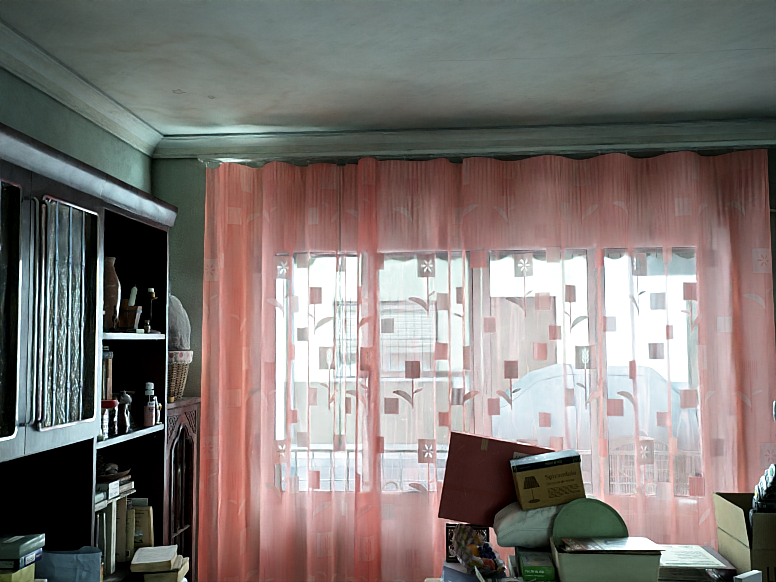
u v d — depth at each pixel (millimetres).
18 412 2045
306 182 3620
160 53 2659
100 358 2510
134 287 3044
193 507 3571
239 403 3495
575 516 2917
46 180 2194
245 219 3589
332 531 3478
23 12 2338
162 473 3097
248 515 3566
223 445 3472
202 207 3744
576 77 2919
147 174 3723
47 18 2380
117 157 3396
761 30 2502
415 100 3179
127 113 3308
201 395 3557
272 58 2705
